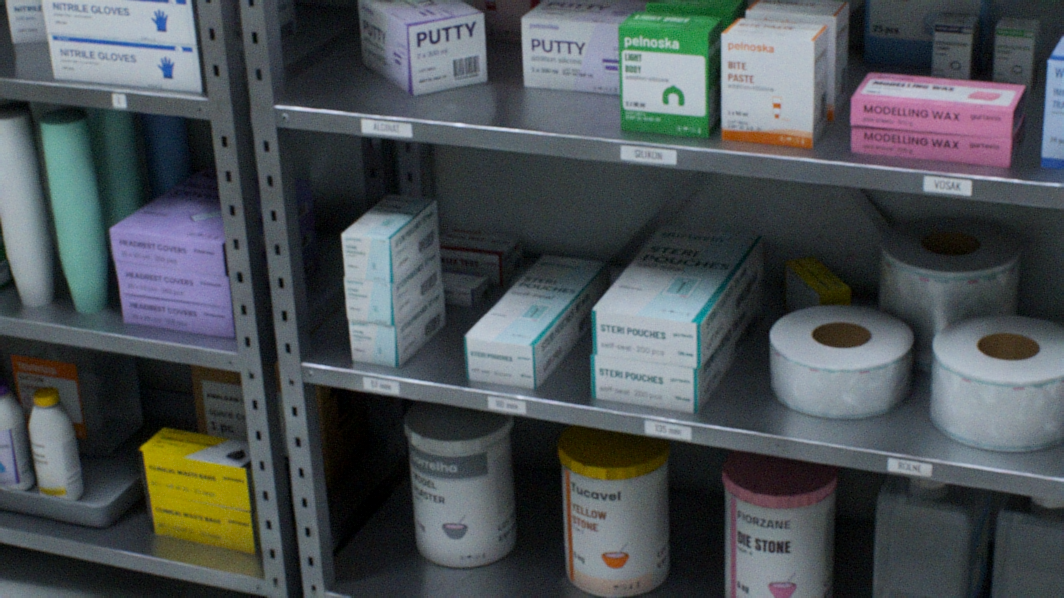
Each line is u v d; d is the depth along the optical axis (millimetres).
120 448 3306
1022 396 2385
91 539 3043
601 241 3009
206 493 2974
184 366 3430
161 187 3040
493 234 2991
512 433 3220
